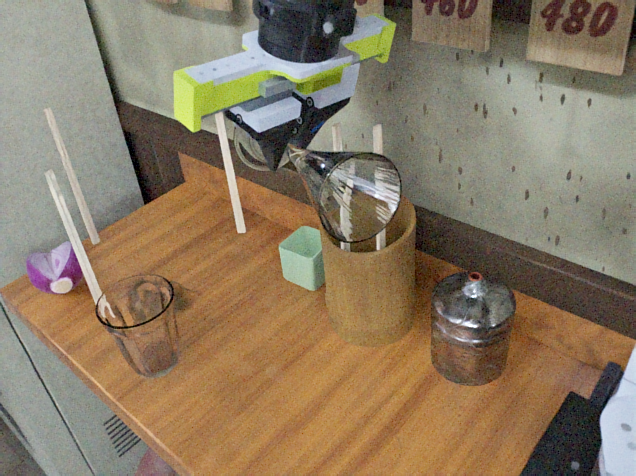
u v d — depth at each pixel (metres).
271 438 0.535
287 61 0.377
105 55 0.960
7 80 0.830
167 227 0.842
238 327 0.659
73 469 1.168
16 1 0.803
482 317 0.514
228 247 0.786
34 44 0.842
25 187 0.904
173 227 0.840
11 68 0.829
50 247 0.970
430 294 0.669
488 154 0.544
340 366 0.596
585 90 0.452
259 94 0.386
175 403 0.579
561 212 0.520
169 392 0.592
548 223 0.535
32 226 0.934
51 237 0.966
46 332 0.685
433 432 0.521
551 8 0.409
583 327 0.543
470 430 0.518
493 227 0.582
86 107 0.937
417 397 0.554
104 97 0.955
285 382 0.587
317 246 0.725
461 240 0.595
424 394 0.556
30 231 0.934
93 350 0.652
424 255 0.646
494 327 0.512
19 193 0.900
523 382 0.554
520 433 0.509
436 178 0.602
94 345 0.659
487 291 0.526
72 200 0.973
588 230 0.510
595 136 0.465
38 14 0.832
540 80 0.474
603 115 0.452
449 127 0.560
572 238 0.525
